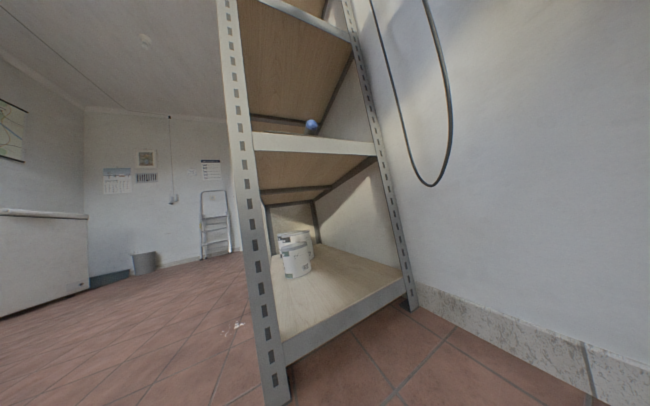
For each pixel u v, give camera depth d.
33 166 1.408
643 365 0.136
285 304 0.341
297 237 0.675
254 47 0.418
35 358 0.424
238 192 0.235
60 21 1.167
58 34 1.236
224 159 2.636
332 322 0.271
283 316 0.296
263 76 0.506
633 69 0.126
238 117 0.253
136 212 2.029
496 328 0.242
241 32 0.379
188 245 2.231
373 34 0.404
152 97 2.026
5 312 0.853
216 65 1.815
